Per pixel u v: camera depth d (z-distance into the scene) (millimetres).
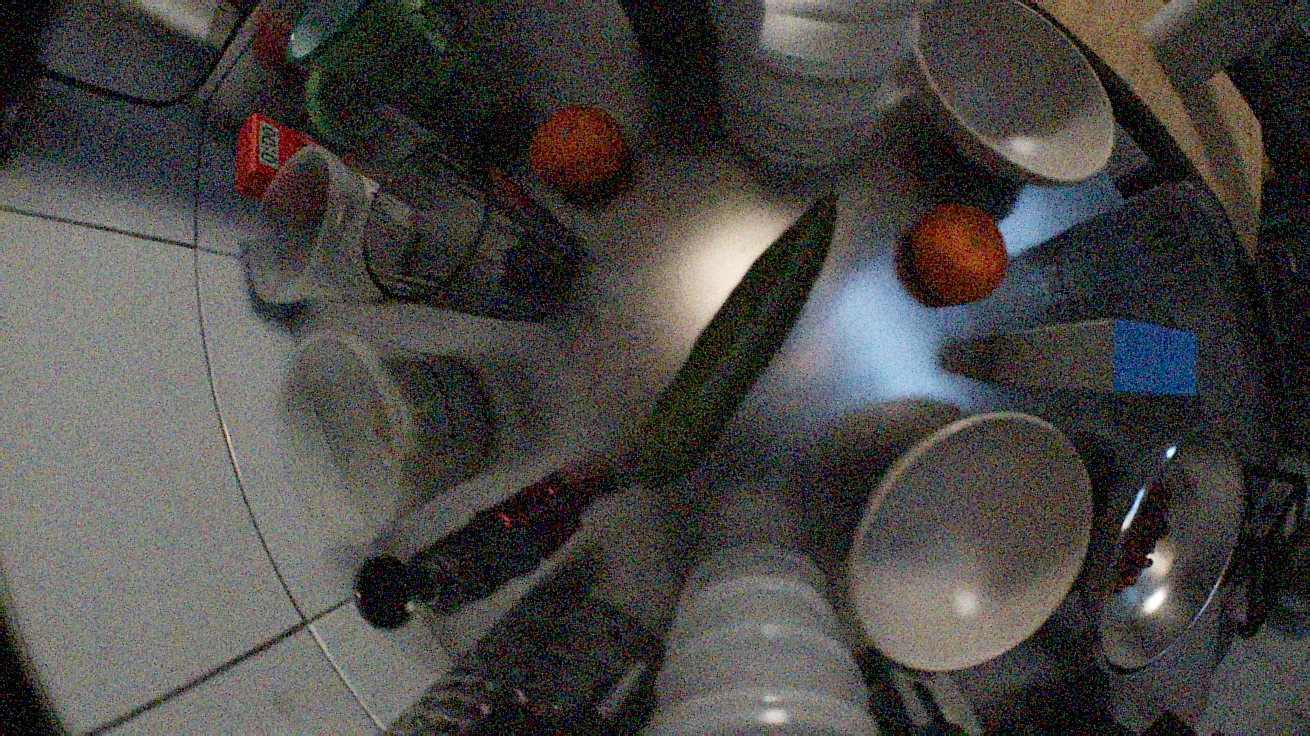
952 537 202
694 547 225
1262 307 789
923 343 212
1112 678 187
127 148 102
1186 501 166
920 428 212
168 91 139
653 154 228
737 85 224
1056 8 222
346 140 197
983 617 171
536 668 158
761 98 222
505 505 180
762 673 220
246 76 181
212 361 179
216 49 145
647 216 228
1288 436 699
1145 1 201
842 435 217
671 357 226
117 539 68
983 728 201
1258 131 178
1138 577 179
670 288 227
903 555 200
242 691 96
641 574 228
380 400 248
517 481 236
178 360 149
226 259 213
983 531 196
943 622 177
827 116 218
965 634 167
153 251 137
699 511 224
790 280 189
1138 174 452
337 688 153
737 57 224
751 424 222
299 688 130
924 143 212
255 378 214
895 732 86
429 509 243
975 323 209
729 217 224
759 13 211
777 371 221
